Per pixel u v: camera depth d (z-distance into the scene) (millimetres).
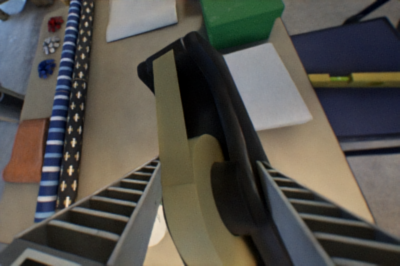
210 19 420
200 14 570
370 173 782
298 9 1147
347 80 548
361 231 54
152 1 666
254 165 99
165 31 596
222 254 80
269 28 430
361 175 790
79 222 69
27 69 1970
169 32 588
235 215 88
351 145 835
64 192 469
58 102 595
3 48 2325
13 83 1970
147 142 482
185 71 155
